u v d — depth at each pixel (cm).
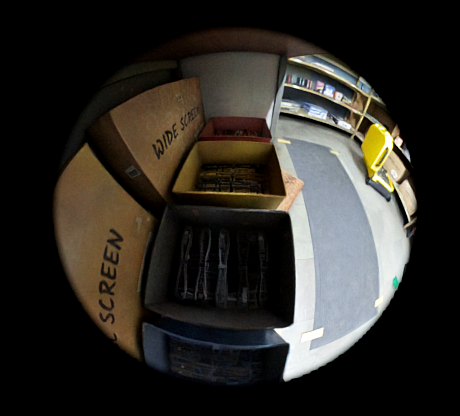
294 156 88.6
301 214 62.8
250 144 49.0
